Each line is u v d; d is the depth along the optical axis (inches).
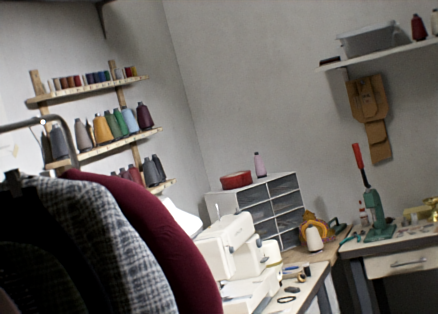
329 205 155.04
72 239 64.75
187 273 75.30
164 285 68.94
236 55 155.60
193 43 157.47
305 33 151.59
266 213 146.67
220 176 159.88
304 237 143.92
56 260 59.14
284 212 146.24
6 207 65.16
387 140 149.87
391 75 148.62
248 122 156.85
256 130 156.67
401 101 148.81
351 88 149.36
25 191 64.57
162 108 147.26
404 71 147.92
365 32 147.82
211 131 159.05
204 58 157.32
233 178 144.58
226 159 159.06
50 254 59.18
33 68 109.74
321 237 143.05
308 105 153.36
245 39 154.70
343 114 151.89
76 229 68.48
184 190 148.65
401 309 154.28
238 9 154.23
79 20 124.85
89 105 122.08
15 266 59.83
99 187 68.54
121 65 135.23
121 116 124.28
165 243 75.52
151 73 146.01
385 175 151.48
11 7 107.89
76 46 122.21
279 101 154.70
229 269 108.13
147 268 68.53
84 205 67.90
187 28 157.35
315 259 134.10
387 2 146.97
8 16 106.76
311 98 153.03
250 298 107.89
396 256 133.98
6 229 65.40
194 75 158.33
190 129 157.70
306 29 151.44
